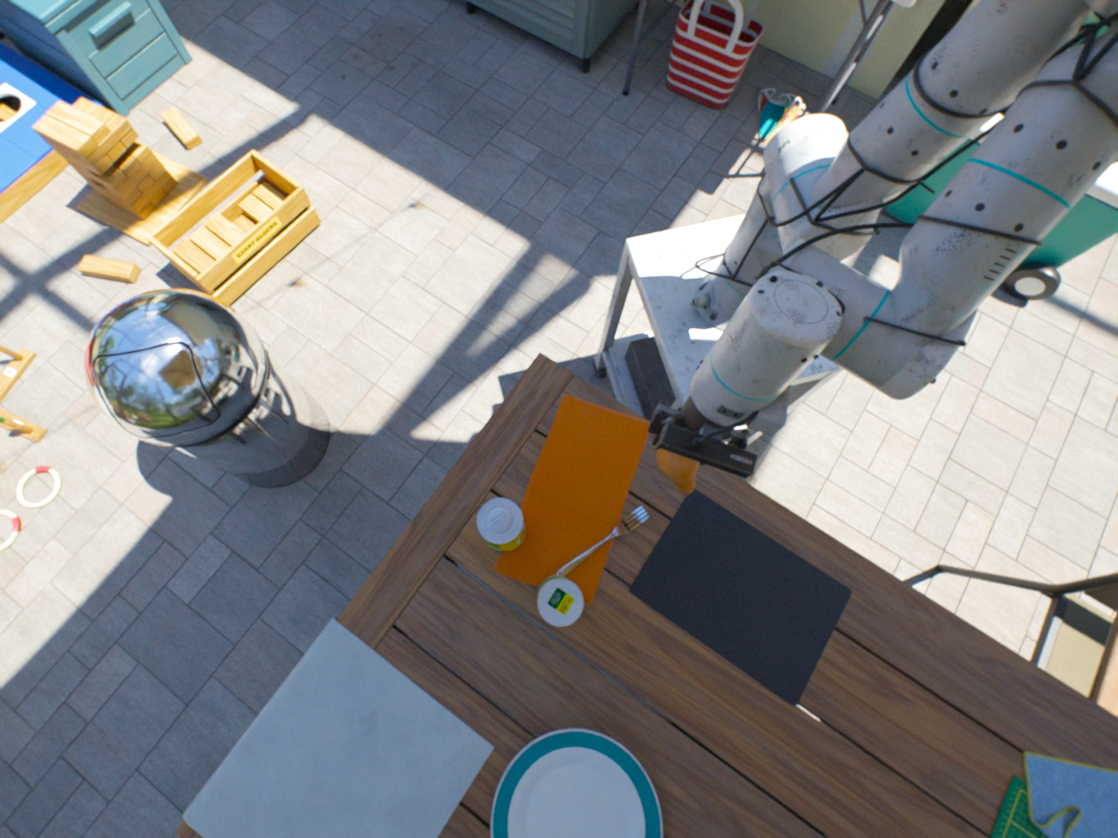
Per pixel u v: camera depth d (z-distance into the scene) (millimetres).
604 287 2067
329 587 1730
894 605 1011
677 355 1196
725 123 2313
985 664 980
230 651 1673
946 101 641
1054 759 932
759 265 1020
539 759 912
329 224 2154
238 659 1665
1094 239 1795
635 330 2011
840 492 1826
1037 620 1701
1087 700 962
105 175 1968
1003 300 2051
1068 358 1981
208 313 1269
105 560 1755
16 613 1705
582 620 1002
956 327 624
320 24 2489
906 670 977
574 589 847
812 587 1019
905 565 1753
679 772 928
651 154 2261
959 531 1786
